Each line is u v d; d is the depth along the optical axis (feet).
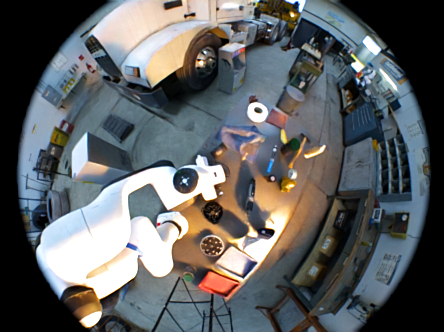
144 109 5.755
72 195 4.406
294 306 3.364
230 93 6.049
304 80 5.901
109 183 0.562
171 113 5.726
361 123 4.176
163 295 3.884
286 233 4.864
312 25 4.450
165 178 1.014
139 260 4.241
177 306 3.768
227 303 4.005
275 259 4.605
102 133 5.392
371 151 3.203
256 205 2.307
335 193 5.331
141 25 1.436
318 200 5.213
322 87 7.160
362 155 3.873
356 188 3.708
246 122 2.632
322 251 3.774
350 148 5.071
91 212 0.345
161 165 1.033
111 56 1.703
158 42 2.054
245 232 2.201
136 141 5.364
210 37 3.152
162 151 5.319
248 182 2.383
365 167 3.468
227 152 2.476
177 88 6.102
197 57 3.862
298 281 3.701
